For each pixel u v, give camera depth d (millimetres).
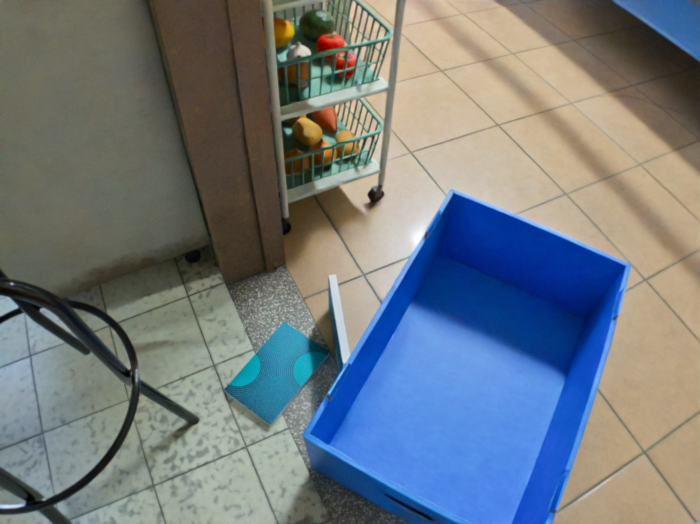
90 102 795
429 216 1367
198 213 1102
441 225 1117
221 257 1139
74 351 1115
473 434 1010
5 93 714
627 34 2009
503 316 1160
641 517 920
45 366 1090
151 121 878
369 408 1046
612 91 1750
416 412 1039
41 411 1028
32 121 769
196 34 724
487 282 1213
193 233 1141
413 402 1051
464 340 1129
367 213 1370
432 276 1225
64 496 688
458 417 1031
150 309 1185
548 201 1413
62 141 822
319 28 1148
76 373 1083
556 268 1086
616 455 994
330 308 1141
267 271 1238
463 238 1175
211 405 1053
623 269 982
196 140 872
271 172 1013
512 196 1419
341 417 1001
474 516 920
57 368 1088
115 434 1008
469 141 1551
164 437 1009
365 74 1084
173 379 1084
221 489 953
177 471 969
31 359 1101
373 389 1069
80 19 689
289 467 982
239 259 1173
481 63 1813
